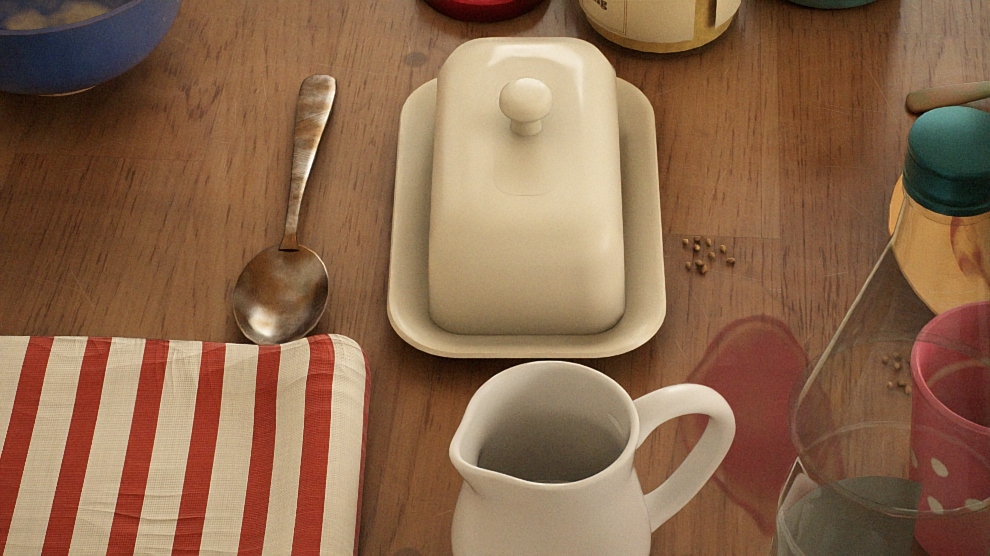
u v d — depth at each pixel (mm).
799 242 996
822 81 1078
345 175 1033
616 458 822
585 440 830
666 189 1023
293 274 980
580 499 768
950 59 1089
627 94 1050
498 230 918
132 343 941
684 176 1029
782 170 1031
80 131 1059
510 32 1110
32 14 1113
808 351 946
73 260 994
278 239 1002
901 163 1034
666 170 1032
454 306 937
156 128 1059
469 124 964
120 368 929
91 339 943
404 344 953
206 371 926
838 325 957
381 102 1071
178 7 1062
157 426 909
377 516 884
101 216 1015
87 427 910
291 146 1048
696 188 1023
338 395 902
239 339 956
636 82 1080
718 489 891
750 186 1023
